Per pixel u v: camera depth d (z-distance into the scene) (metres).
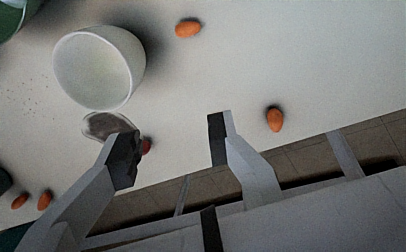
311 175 1.196
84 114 0.342
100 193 0.074
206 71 0.278
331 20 0.231
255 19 0.246
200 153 0.317
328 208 0.051
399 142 1.045
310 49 0.244
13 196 0.448
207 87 0.284
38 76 0.339
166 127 0.316
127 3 0.273
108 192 0.077
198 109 0.296
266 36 0.249
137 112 0.319
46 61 0.327
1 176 0.417
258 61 0.260
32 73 0.339
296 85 0.259
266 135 0.286
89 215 0.070
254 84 0.269
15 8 0.294
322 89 0.254
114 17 0.282
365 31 0.227
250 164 0.070
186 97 0.295
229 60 0.267
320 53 0.243
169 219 0.461
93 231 1.758
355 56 0.236
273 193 0.061
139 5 0.270
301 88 0.259
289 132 0.278
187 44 0.272
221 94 0.283
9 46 0.333
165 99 0.303
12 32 0.248
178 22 0.266
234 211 0.399
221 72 0.274
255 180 0.065
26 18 0.232
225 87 0.279
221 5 0.250
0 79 0.358
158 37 0.278
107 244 0.494
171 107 0.304
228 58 0.266
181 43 0.273
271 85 0.265
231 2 0.246
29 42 0.323
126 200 1.568
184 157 0.326
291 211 0.051
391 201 0.051
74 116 0.347
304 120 0.269
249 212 0.052
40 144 0.384
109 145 0.085
